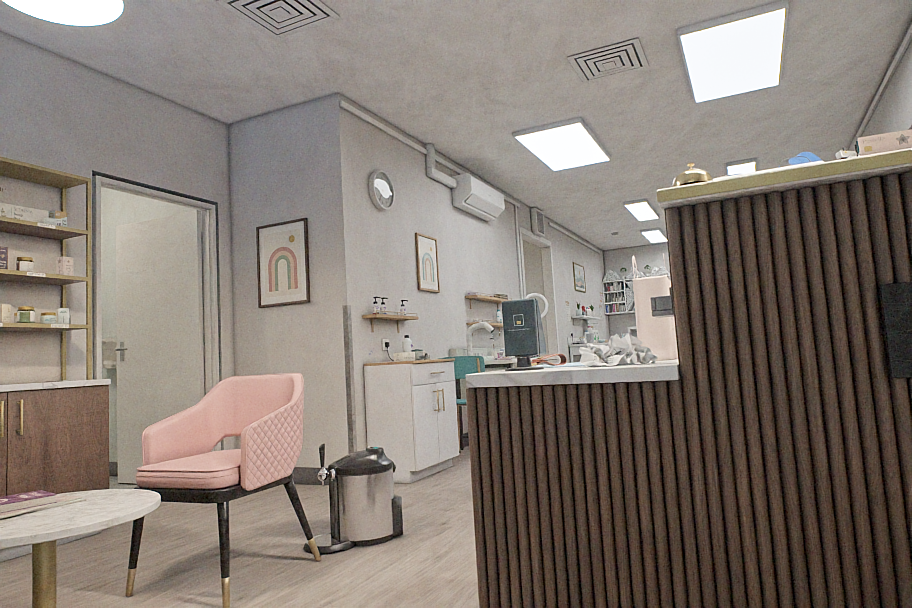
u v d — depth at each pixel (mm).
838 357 1087
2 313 3078
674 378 1194
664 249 11406
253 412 2678
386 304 4640
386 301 4644
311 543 2541
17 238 3308
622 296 11486
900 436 1042
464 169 6220
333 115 4338
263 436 2296
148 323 4690
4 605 2254
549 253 8663
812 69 4420
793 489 1104
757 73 4332
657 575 1203
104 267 5326
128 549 2894
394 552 2607
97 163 3770
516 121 5070
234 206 4700
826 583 1081
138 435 4657
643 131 5482
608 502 1245
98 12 2162
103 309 5298
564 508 1282
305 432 4278
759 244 1153
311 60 3860
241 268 4631
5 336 3209
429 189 5471
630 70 4243
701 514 1166
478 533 1360
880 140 1138
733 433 1153
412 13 3405
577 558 1270
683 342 1199
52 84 3565
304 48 3710
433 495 3659
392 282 4749
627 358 1373
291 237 4422
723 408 1162
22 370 3267
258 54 3748
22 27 3317
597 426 1261
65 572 2602
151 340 4665
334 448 4163
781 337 1134
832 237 1102
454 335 5644
